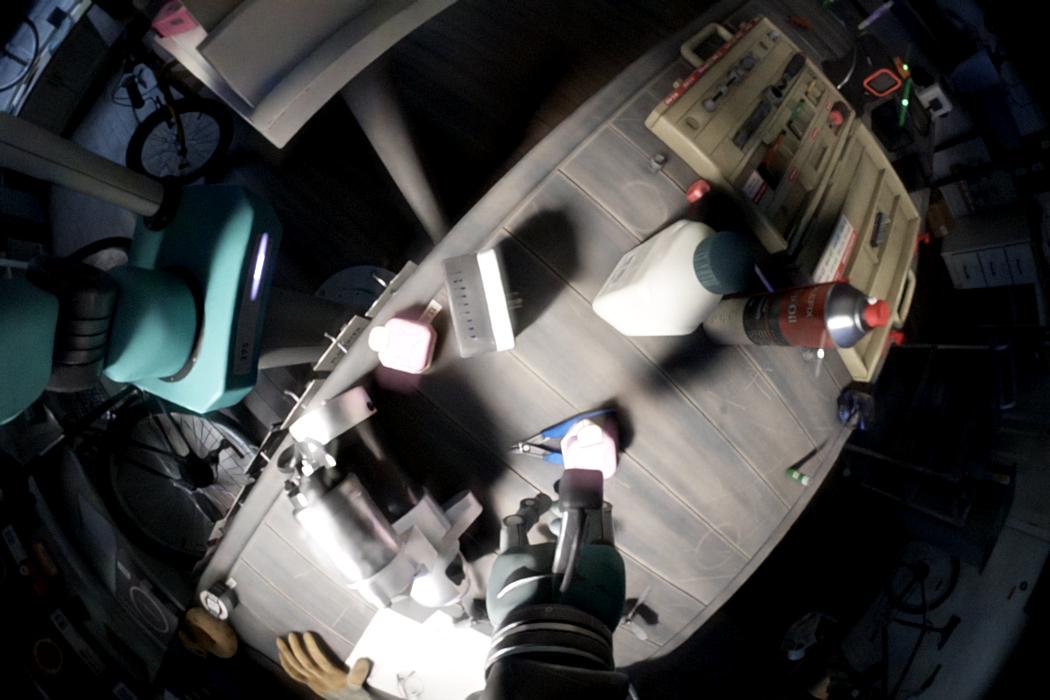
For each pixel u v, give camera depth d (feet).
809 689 4.881
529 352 1.313
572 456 1.192
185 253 1.146
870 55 0.952
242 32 0.348
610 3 4.117
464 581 1.136
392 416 1.295
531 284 1.306
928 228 4.603
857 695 2.156
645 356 1.345
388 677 1.323
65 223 3.647
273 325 1.785
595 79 4.150
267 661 1.292
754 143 1.236
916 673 2.272
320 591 1.298
